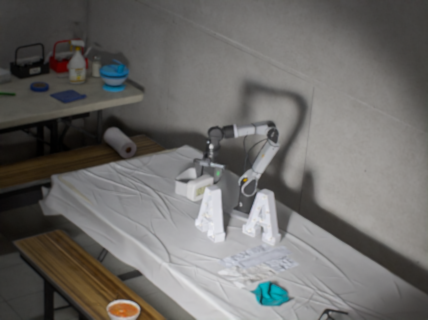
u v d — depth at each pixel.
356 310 3.941
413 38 4.301
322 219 5.038
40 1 6.342
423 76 4.297
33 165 5.671
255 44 5.207
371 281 4.158
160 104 6.062
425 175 4.400
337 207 4.927
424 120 4.343
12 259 5.564
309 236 4.482
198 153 5.199
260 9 5.118
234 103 5.454
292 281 4.121
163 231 4.440
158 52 5.971
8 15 6.243
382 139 4.580
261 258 4.277
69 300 4.463
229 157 5.588
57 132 6.463
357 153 4.736
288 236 4.473
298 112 5.032
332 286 4.104
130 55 6.237
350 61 4.654
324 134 4.903
